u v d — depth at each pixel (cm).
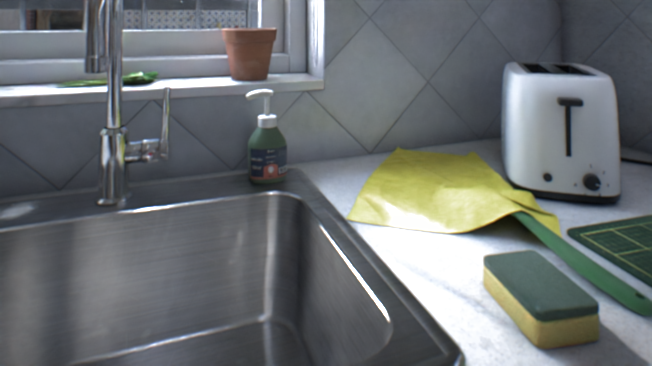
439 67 98.5
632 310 42.4
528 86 69.8
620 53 96.9
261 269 69.4
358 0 92.0
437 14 98.7
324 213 63.2
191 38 94.6
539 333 37.4
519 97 70.7
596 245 53.7
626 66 95.5
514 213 56.1
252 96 75.6
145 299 63.2
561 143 67.0
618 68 97.2
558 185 66.8
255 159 74.0
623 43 96.2
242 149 82.5
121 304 62.1
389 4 94.5
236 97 82.4
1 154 69.0
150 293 63.5
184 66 90.5
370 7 92.9
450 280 47.3
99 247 61.8
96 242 61.8
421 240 55.9
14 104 69.7
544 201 67.4
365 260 50.9
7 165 69.2
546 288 40.7
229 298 67.3
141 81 82.6
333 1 90.0
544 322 37.4
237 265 68.2
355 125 90.8
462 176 77.7
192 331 65.0
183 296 65.0
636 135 93.2
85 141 73.2
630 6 94.9
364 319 45.9
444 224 59.6
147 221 64.3
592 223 60.1
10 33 82.8
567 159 66.6
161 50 92.3
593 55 103.1
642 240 54.9
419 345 37.6
